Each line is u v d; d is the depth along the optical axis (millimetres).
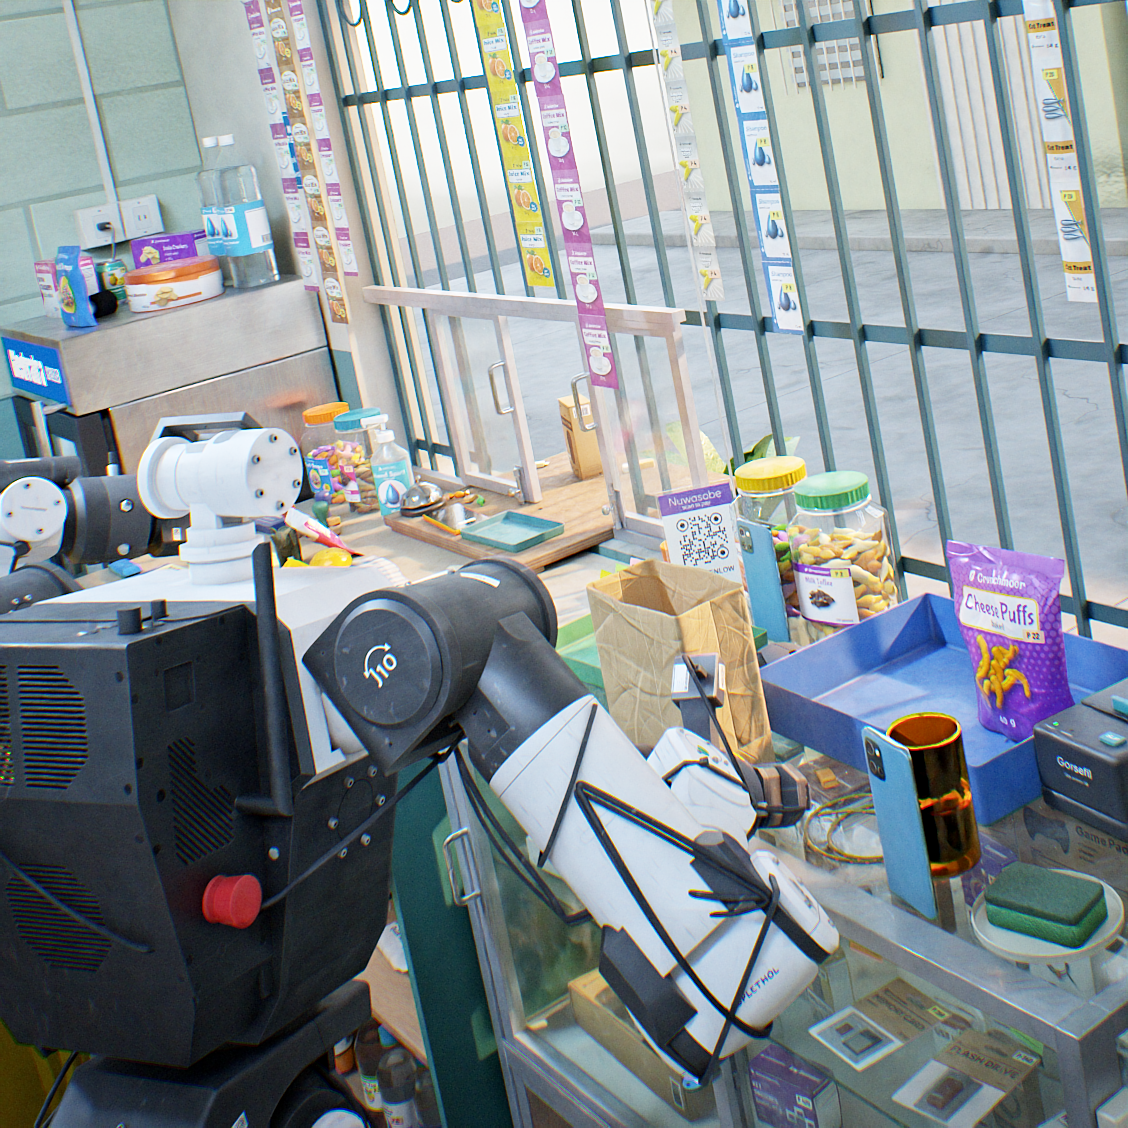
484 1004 2079
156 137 3625
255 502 1186
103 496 1650
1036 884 1304
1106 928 1275
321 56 3200
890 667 1825
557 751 1038
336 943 1143
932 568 2098
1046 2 1527
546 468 3046
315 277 3103
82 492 1642
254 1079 1107
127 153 3587
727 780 1256
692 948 997
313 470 3168
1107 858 1639
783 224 1919
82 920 1033
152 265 3305
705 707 1405
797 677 1767
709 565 2144
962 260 1916
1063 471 1865
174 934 1011
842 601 1895
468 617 1059
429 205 3001
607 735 1056
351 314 3237
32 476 1645
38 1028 1089
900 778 1319
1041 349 1844
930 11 1882
